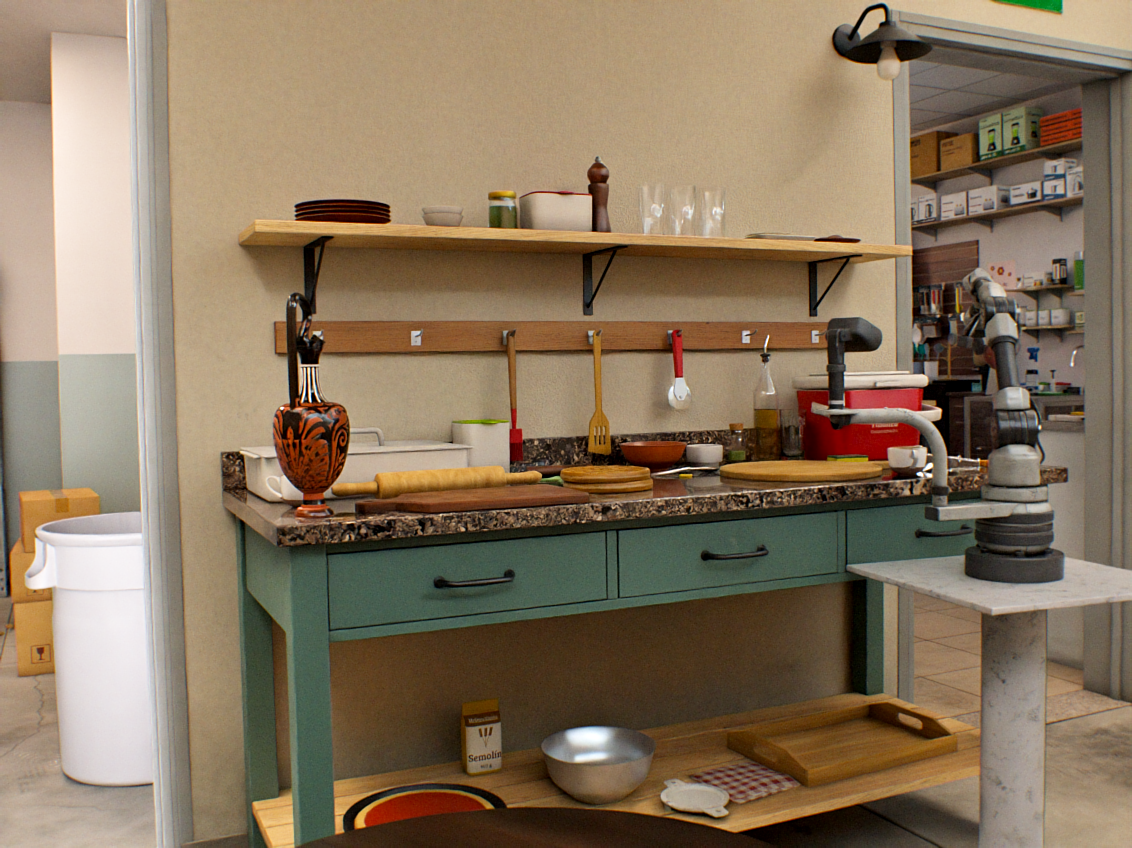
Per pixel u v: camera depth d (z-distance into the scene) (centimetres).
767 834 260.8
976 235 938.7
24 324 609.3
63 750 304.5
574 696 268.0
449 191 251.2
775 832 261.9
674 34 274.4
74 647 297.1
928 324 975.4
